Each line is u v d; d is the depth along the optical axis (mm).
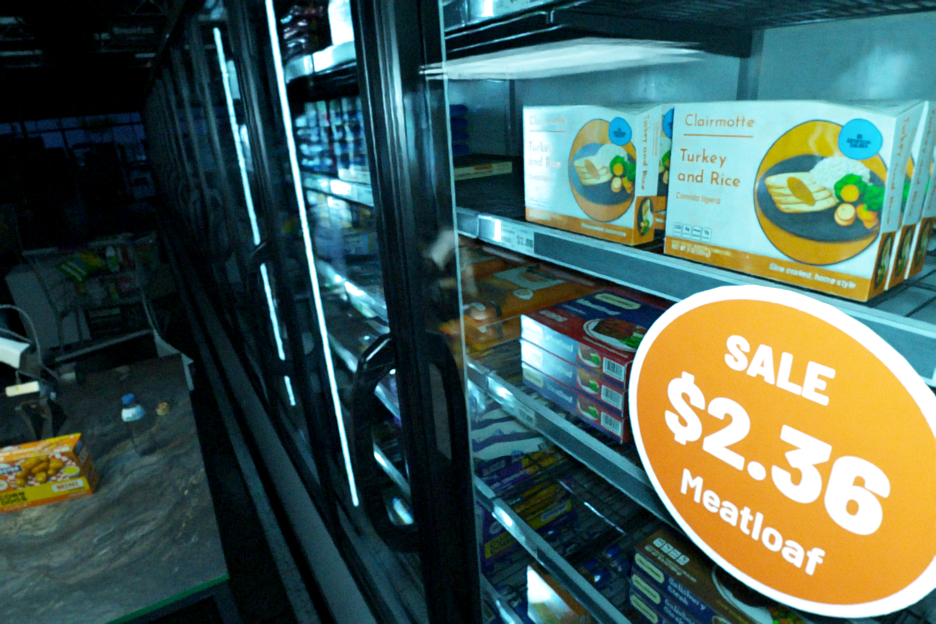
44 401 1428
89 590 1129
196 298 4515
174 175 3753
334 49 676
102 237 4050
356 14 565
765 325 272
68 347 3559
